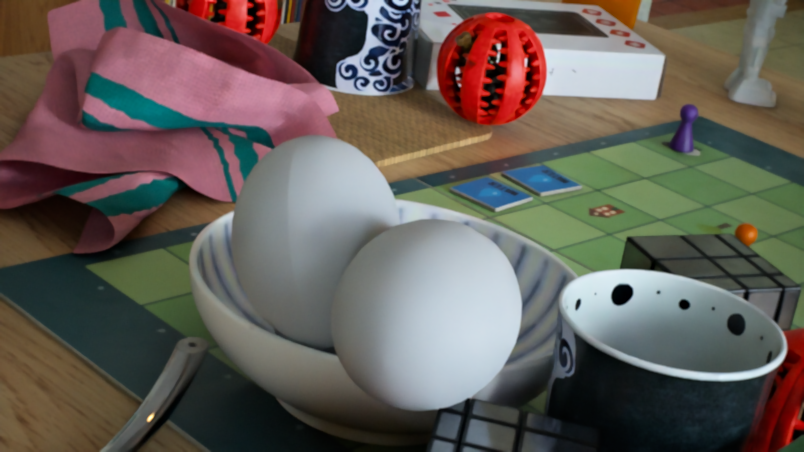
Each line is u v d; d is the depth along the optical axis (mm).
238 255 580
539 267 694
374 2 1002
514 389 595
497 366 535
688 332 614
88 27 1018
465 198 887
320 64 1021
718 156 1018
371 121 979
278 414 641
